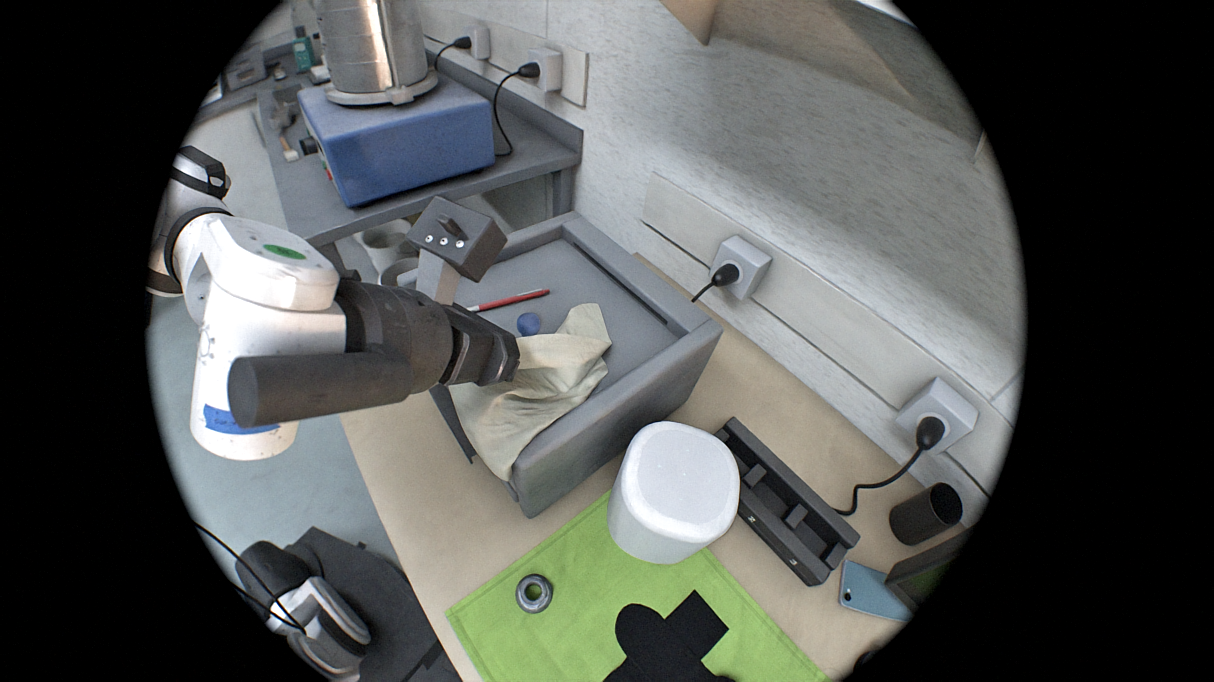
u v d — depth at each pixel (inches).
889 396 23.23
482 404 16.16
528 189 51.50
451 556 19.56
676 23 24.48
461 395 17.41
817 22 17.91
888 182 18.92
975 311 17.62
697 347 20.04
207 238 7.59
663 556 18.07
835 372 26.55
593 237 25.92
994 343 17.19
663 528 15.48
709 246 30.49
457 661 16.29
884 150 18.39
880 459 24.87
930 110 15.67
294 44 53.22
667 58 26.40
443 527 20.53
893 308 21.46
